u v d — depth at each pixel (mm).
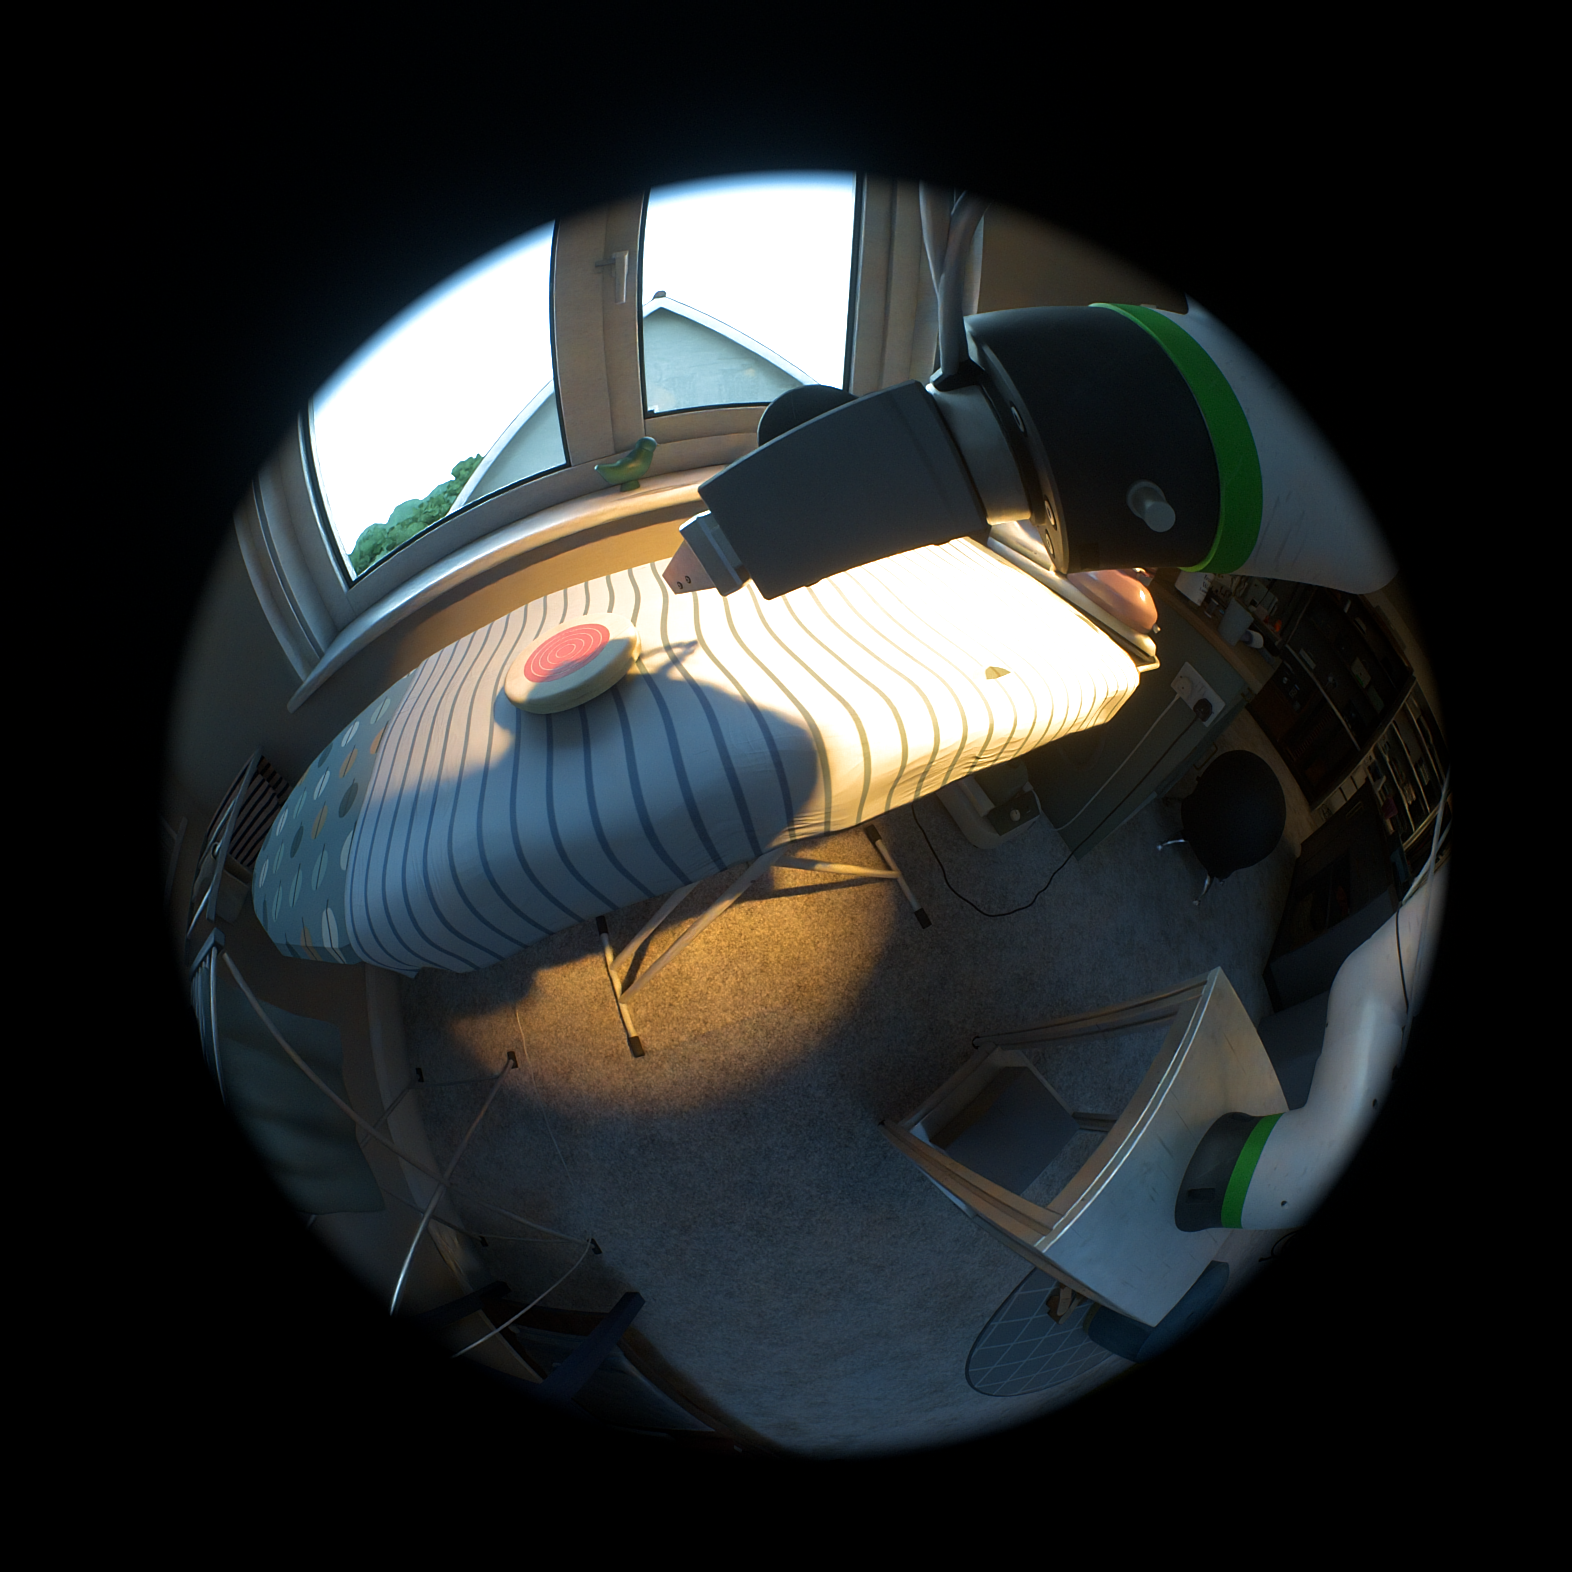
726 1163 717
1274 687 1657
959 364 52
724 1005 945
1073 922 1075
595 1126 729
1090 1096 769
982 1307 392
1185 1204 109
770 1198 667
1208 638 511
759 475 94
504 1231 445
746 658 256
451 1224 331
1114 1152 196
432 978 863
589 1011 902
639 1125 750
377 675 362
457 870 167
